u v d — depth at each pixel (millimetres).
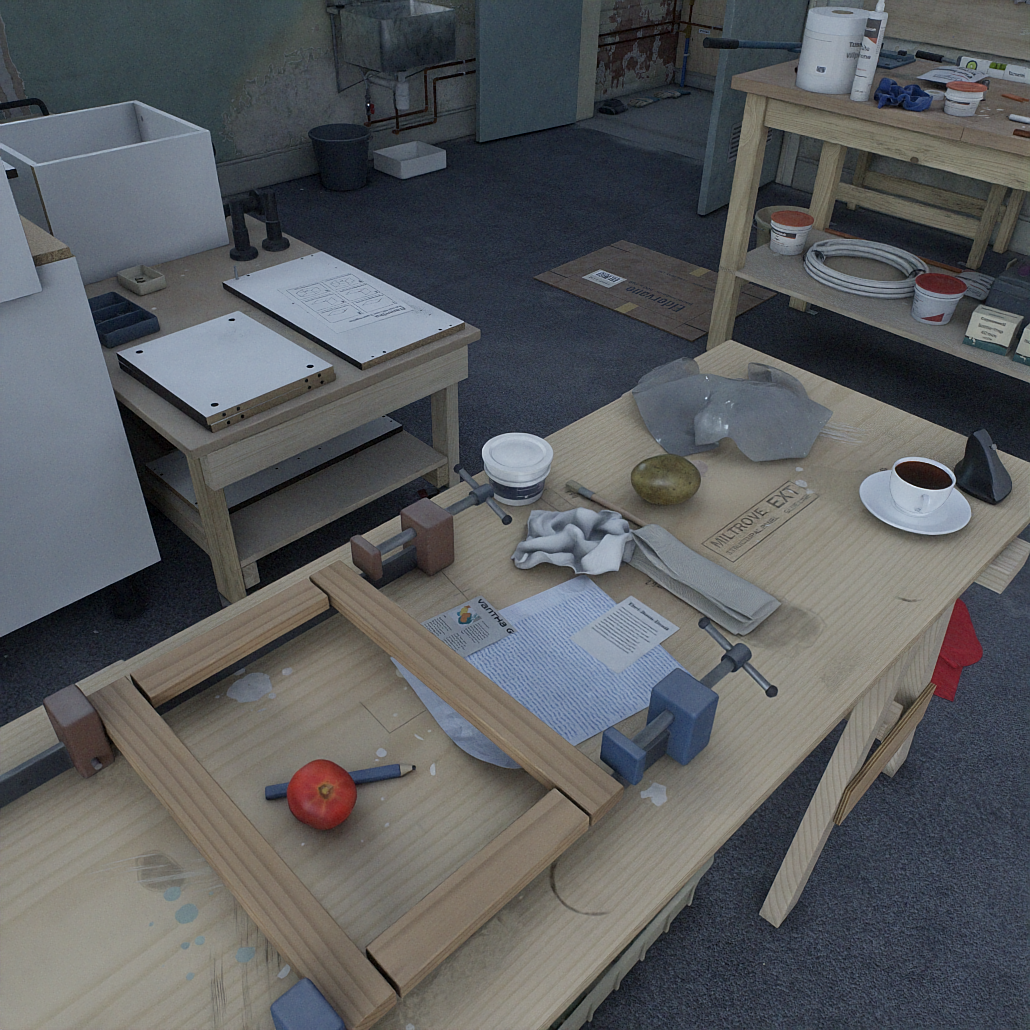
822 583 1188
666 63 6298
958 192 4163
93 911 823
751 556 1228
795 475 1379
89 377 1792
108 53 3830
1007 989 1526
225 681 1039
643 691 1037
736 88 2755
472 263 3870
